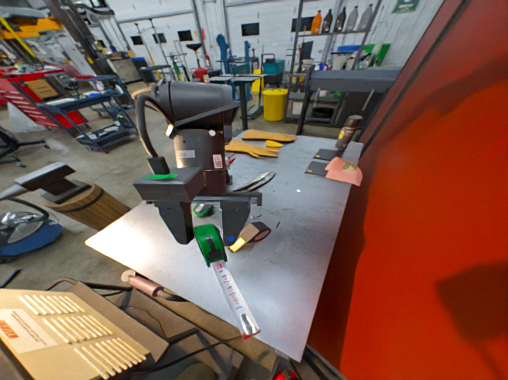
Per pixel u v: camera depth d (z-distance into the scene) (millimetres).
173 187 125
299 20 2086
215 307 433
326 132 2898
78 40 3768
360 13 4077
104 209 1432
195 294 458
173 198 133
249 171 857
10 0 7529
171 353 848
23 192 1093
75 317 565
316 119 2991
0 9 5319
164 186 125
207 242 222
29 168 2622
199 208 637
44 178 1137
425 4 3639
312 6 4240
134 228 636
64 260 1434
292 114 3218
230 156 975
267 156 951
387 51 4166
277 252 531
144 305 1011
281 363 576
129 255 555
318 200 682
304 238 561
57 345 423
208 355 834
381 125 1136
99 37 7232
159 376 792
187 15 5395
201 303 442
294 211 648
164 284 482
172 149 2790
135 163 2534
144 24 6111
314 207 657
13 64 5047
